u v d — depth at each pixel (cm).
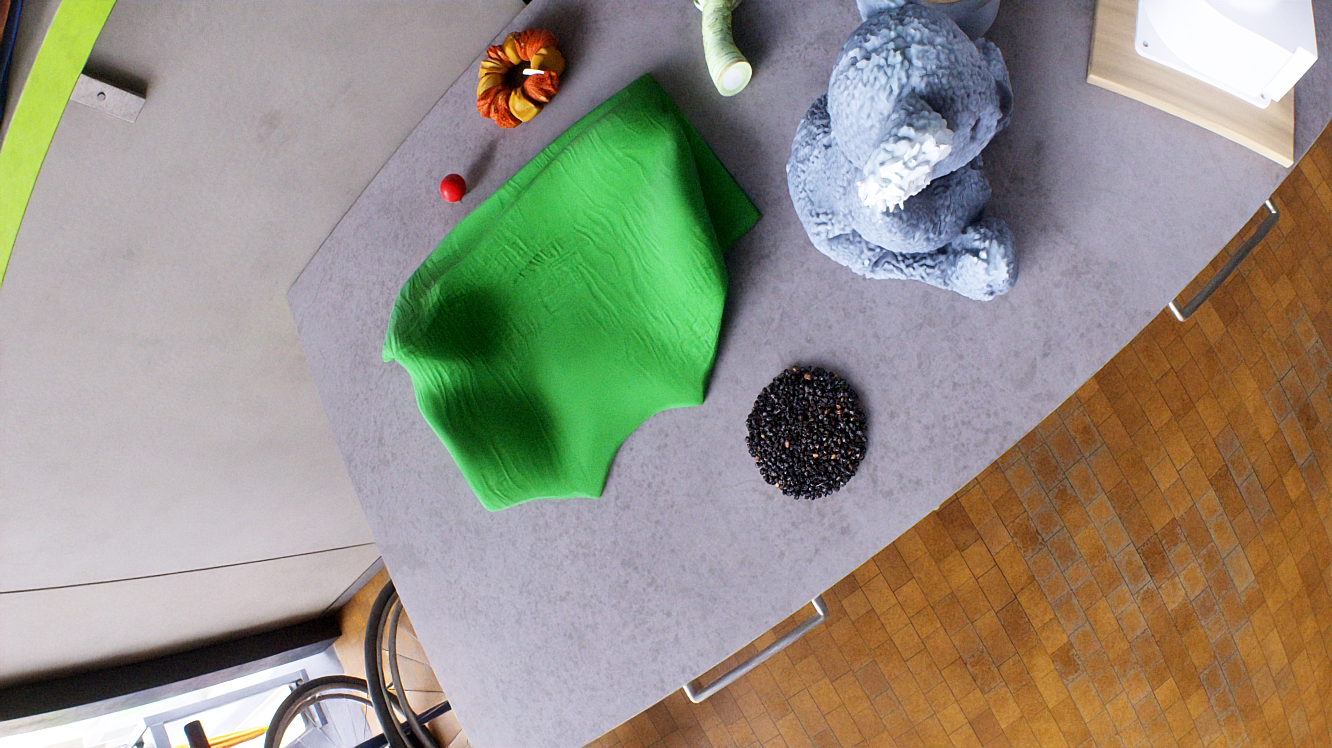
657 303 50.6
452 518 58.6
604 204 52.4
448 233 56.7
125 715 252.6
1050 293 41.0
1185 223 37.0
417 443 60.8
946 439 43.3
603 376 52.2
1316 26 31.0
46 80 17.8
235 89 46.3
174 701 228.2
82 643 96.0
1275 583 93.7
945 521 123.3
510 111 56.7
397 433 61.9
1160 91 36.9
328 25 47.9
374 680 103.7
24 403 51.1
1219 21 29.6
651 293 50.9
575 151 51.7
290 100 51.3
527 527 55.5
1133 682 105.2
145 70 38.7
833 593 130.8
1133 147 38.7
